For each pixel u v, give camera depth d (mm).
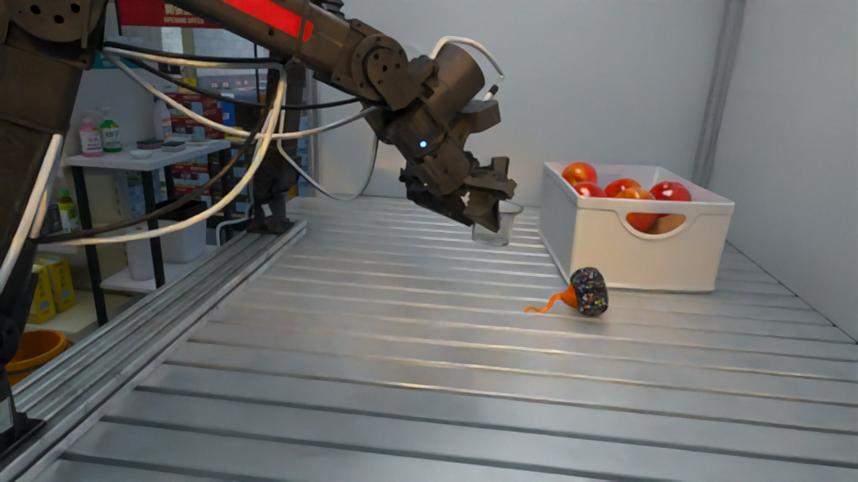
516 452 516
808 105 914
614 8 1238
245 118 6831
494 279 923
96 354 596
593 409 585
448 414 567
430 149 557
